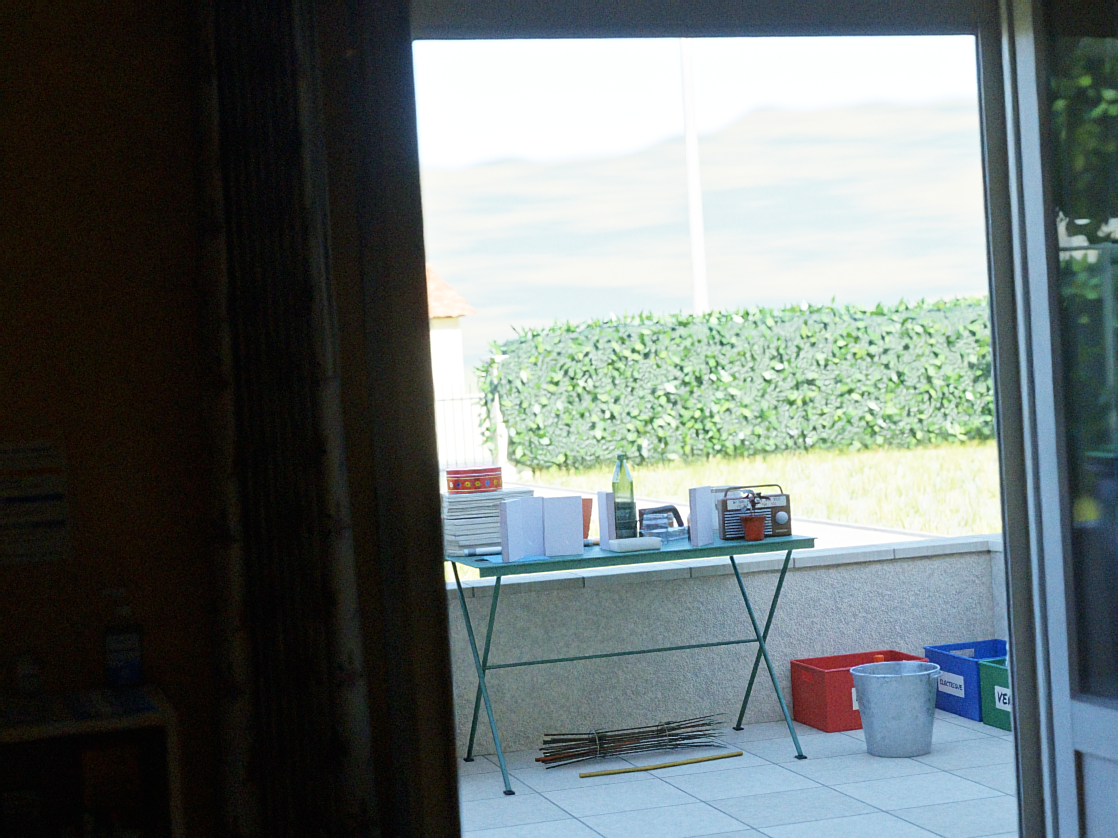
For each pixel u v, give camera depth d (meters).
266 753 3.356
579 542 6.337
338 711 3.395
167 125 3.478
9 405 3.402
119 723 3.089
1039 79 3.854
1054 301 3.861
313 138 3.359
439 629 2.937
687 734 7.008
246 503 3.380
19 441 3.406
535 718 6.896
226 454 3.318
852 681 6.892
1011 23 4.005
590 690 6.954
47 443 3.419
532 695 6.893
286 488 3.381
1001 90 4.157
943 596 7.347
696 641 7.067
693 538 6.370
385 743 3.591
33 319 3.413
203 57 3.316
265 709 3.390
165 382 3.478
